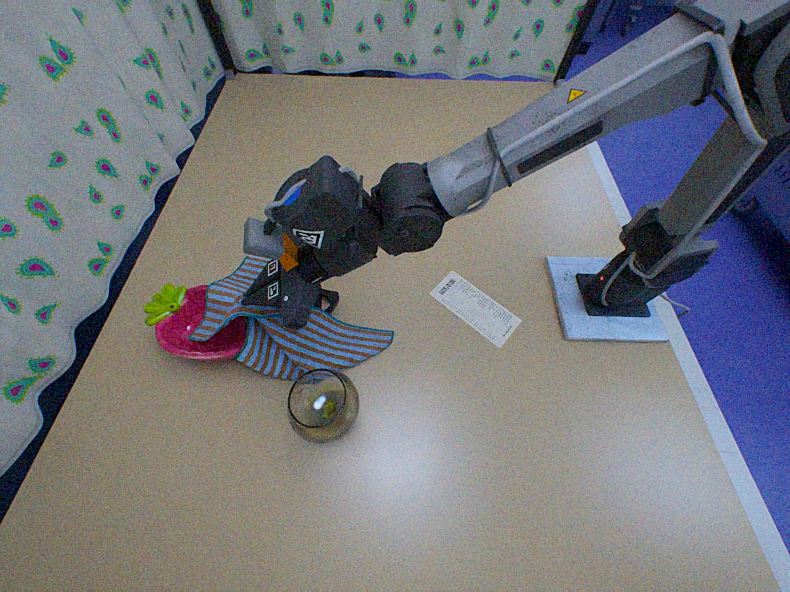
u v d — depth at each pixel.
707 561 0.384
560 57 0.848
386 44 0.856
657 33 0.218
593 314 0.523
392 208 0.294
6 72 0.404
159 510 0.399
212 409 0.458
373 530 0.392
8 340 0.407
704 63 0.205
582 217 0.649
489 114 0.817
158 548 0.381
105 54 0.539
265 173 0.698
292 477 0.418
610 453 0.438
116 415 0.452
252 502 0.404
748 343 1.352
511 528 0.396
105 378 0.477
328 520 0.396
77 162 0.493
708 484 0.423
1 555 0.377
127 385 0.473
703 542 0.393
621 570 0.378
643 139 2.012
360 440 0.441
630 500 0.412
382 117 0.804
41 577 0.368
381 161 0.723
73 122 0.480
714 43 0.194
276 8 0.774
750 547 0.392
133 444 0.435
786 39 0.186
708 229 0.364
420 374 0.487
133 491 0.409
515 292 0.561
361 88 0.866
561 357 0.504
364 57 0.885
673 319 0.543
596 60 2.478
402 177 0.304
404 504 0.406
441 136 0.771
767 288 1.486
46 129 0.450
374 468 0.425
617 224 0.641
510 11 0.780
